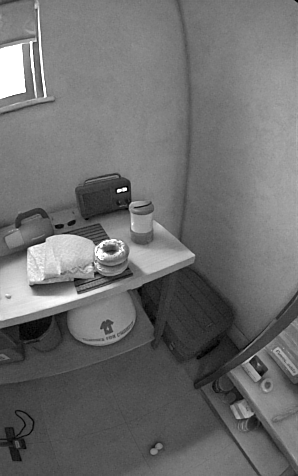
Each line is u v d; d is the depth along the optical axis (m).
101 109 0.749
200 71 0.653
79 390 0.899
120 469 0.447
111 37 0.515
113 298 0.906
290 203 0.532
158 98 0.797
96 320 0.863
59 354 0.947
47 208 0.936
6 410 0.713
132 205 0.598
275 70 0.304
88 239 0.659
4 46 0.383
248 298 0.888
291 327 0.278
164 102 0.821
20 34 0.373
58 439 0.605
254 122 0.551
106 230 0.743
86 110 0.728
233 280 0.996
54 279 0.495
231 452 0.395
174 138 0.974
